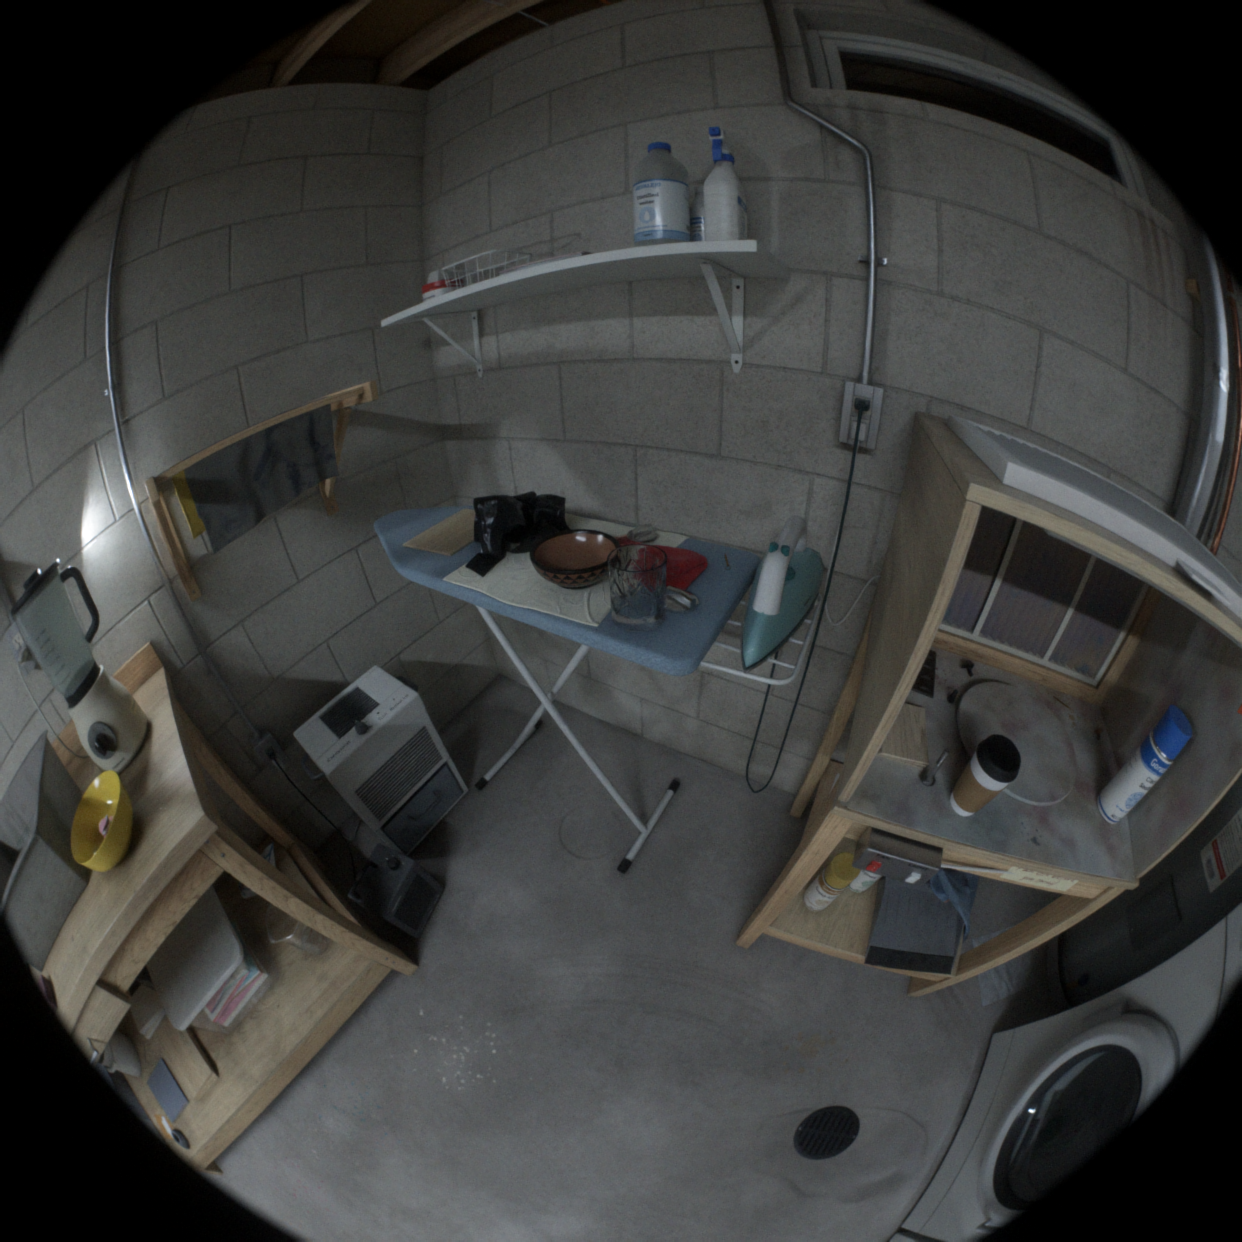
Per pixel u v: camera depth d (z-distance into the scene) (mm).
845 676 1001
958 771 477
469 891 1083
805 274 560
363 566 1118
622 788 1393
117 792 290
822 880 740
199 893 338
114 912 163
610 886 1117
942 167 279
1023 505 217
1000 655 617
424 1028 722
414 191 678
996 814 412
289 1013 519
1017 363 446
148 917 231
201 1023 350
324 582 1011
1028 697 540
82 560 339
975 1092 394
